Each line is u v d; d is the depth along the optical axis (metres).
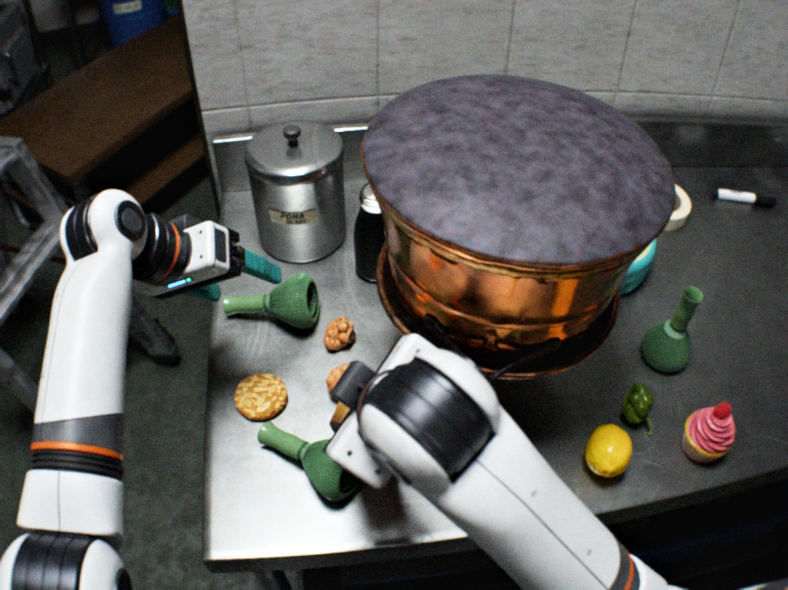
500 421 0.375
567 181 0.513
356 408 0.446
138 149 2.305
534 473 0.372
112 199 0.508
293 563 0.637
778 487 1.271
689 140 1.033
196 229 0.600
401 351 0.468
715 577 1.373
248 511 0.652
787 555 1.359
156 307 1.983
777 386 0.753
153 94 2.049
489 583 1.406
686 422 0.692
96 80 2.151
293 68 0.892
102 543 0.407
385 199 0.523
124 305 0.498
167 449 1.642
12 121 1.989
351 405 0.462
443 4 0.842
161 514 1.512
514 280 0.500
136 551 1.439
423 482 0.351
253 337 0.813
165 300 2.003
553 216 0.491
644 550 1.153
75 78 2.176
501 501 0.364
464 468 0.373
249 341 0.808
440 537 0.635
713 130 1.020
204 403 1.745
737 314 0.840
